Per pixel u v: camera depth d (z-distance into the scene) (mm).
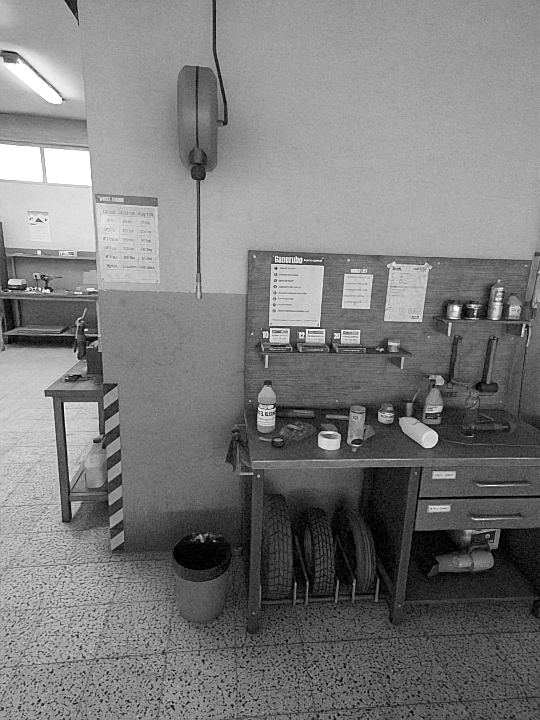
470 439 2178
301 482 2620
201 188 2150
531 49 2166
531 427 2366
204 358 2364
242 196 2180
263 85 2071
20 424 4280
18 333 6949
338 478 2641
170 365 2352
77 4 1920
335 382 2451
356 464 1926
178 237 2194
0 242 7014
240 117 2093
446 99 2177
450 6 2080
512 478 2047
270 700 1816
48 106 6178
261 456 1908
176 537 2617
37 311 7459
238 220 2206
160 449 2466
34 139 6832
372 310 2371
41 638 2053
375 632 2146
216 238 2216
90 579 2399
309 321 2346
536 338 2554
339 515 2706
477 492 2046
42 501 3072
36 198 7034
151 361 2336
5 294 6634
